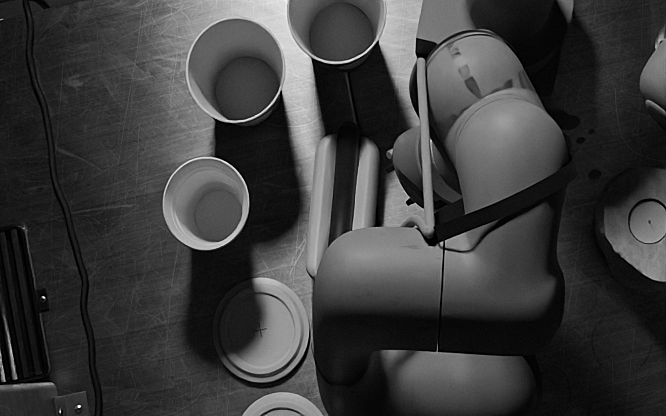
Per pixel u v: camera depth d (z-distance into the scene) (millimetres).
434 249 1110
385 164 1582
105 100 1588
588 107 1588
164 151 1583
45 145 1584
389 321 1105
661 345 1566
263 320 1559
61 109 1587
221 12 1597
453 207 1165
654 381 1562
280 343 1557
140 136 1585
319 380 1237
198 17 1596
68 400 1558
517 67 1237
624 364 1564
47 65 1592
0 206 1578
